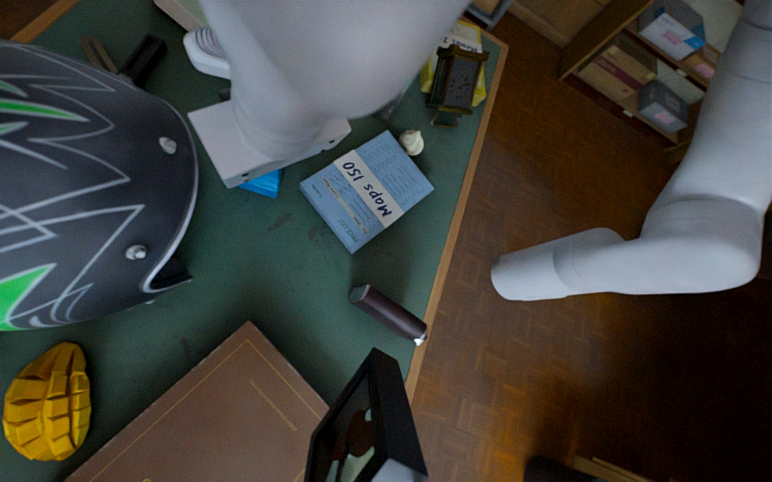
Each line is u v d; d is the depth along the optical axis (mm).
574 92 2143
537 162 1829
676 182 330
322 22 84
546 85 2063
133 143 229
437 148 625
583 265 407
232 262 445
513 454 1293
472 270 1477
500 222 1613
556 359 1491
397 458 177
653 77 1921
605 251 372
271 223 478
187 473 341
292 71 100
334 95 102
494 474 1245
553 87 2081
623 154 2129
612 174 2028
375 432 201
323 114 117
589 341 1586
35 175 190
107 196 216
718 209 302
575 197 1852
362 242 488
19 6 1155
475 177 1642
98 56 463
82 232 211
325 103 107
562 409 1427
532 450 1325
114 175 218
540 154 1857
